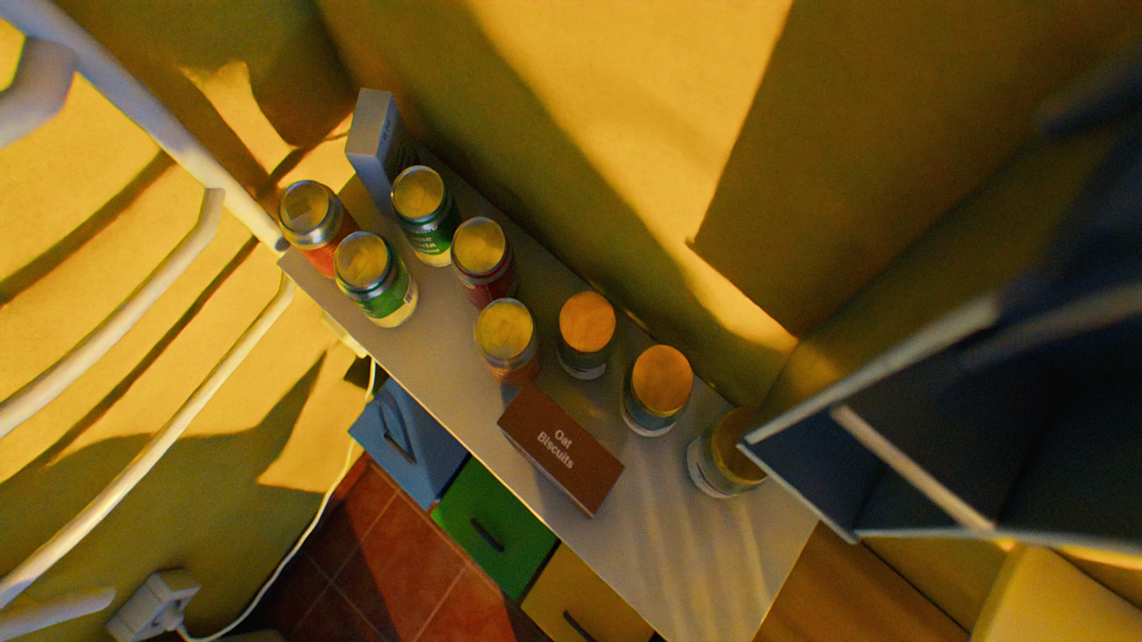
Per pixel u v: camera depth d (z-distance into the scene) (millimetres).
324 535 1569
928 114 248
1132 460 241
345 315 707
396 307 652
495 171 660
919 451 279
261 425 1075
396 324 686
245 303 862
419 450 1163
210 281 781
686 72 333
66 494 788
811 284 398
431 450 1163
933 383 288
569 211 595
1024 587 424
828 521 418
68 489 786
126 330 581
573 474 507
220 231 749
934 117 247
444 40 514
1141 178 211
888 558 686
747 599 615
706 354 620
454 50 514
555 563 1102
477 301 660
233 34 619
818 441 432
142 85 501
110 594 861
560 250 701
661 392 554
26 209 561
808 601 687
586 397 676
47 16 435
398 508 1586
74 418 726
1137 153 169
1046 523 251
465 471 1151
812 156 313
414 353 693
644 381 558
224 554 1221
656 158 417
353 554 1555
